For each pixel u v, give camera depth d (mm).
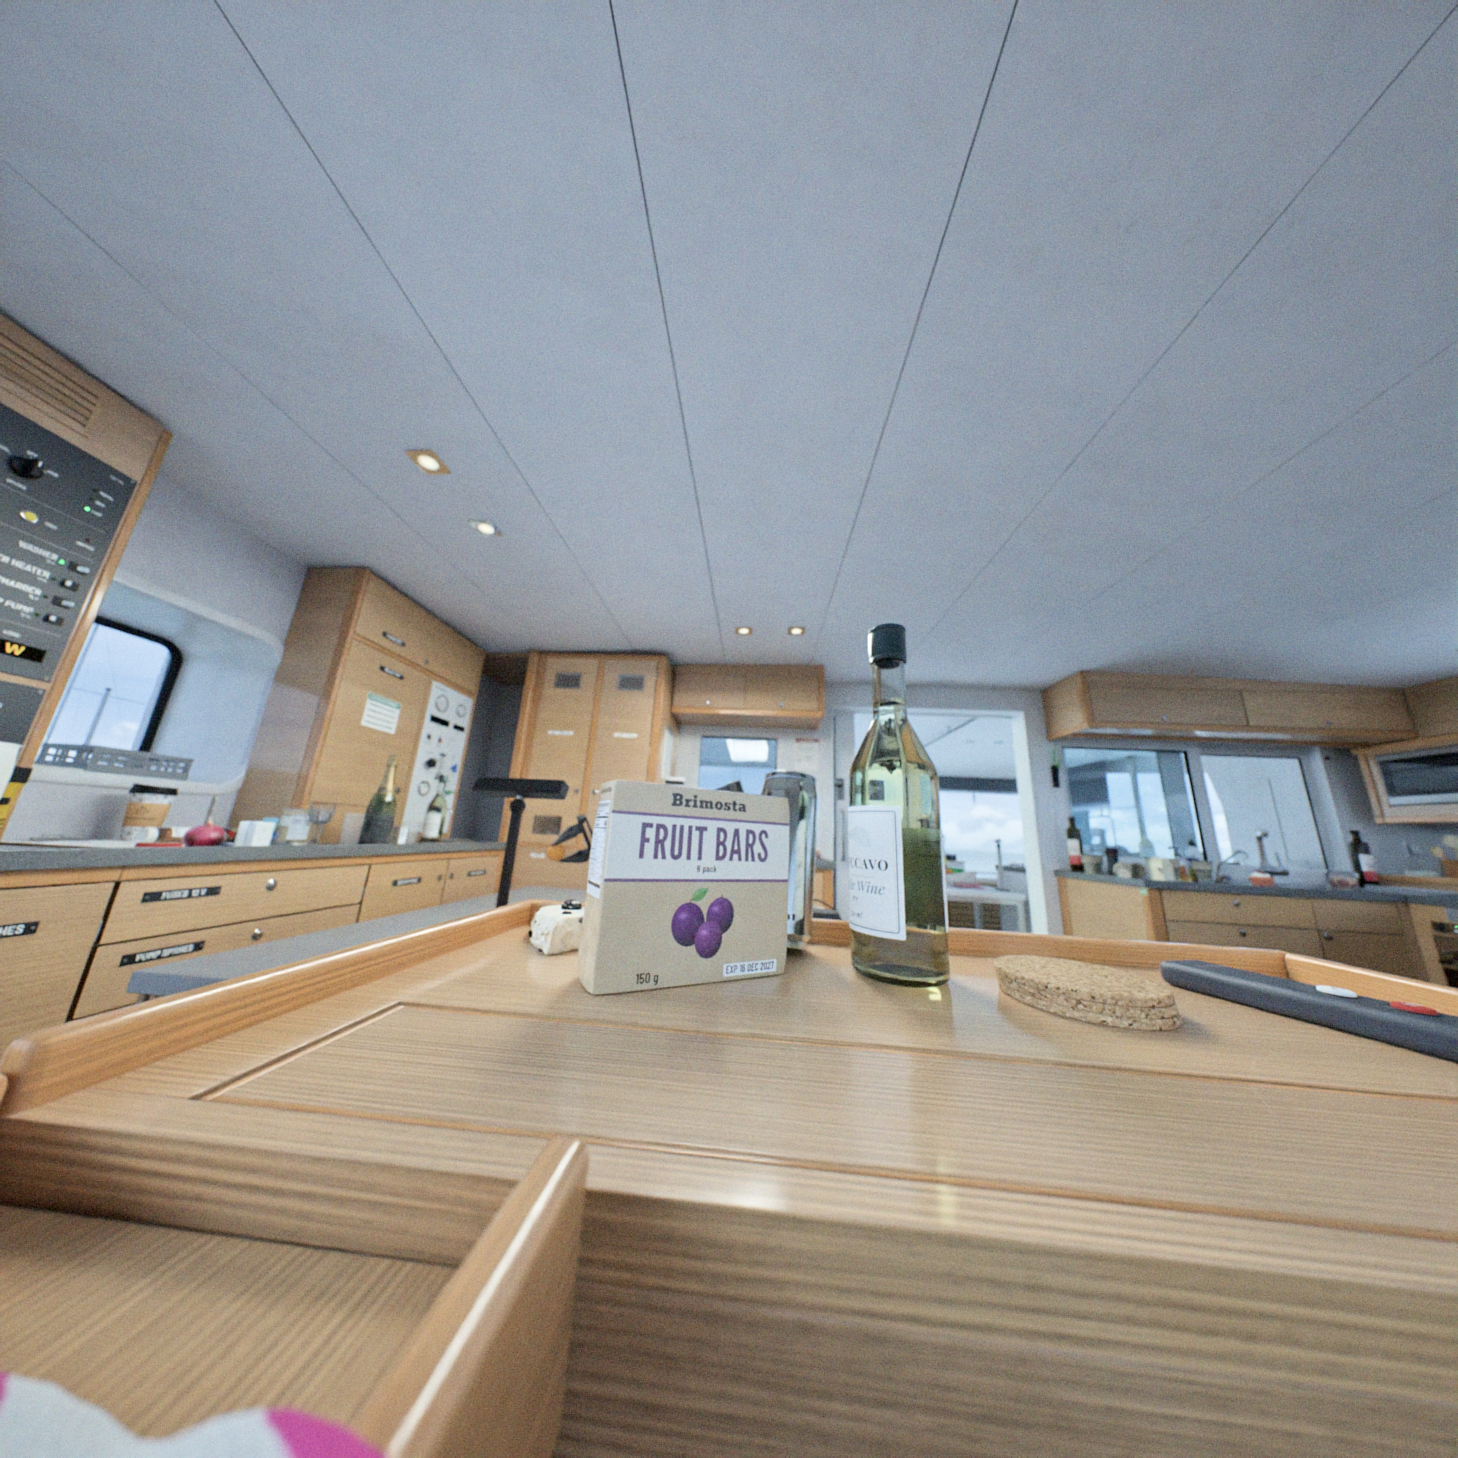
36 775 1123
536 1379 96
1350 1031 281
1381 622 1831
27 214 773
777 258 806
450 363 1005
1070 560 1596
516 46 597
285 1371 99
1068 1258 117
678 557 1682
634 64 608
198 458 1273
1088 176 692
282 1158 135
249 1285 116
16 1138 142
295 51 606
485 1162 135
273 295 884
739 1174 136
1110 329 892
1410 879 2323
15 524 931
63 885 824
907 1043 233
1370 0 541
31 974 786
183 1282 116
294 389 1072
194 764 1602
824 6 561
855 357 965
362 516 1499
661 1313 120
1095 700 2473
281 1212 132
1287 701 2401
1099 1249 117
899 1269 119
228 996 203
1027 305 859
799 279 835
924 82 614
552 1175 112
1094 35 573
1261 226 737
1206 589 1710
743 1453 112
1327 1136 174
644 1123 159
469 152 692
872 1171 142
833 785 2875
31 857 773
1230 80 601
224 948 1072
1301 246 758
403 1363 72
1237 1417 108
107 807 1254
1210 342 905
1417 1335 109
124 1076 168
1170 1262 115
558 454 1240
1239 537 1433
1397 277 790
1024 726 2810
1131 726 2422
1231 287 817
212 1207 133
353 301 892
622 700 2443
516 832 783
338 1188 132
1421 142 643
